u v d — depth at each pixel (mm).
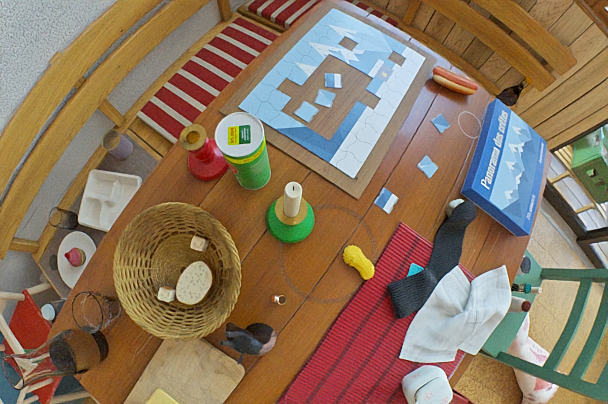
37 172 613
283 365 455
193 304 456
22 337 597
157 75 918
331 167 537
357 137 550
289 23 946
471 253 503
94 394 420
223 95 578
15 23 340
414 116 572
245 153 359
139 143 863
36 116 519
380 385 442
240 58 899
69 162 772
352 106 569
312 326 473
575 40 505
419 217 520
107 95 716
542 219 1277
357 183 531
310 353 461
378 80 585
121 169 840
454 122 572
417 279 475
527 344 967
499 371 1075
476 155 528
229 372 436
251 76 585
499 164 497
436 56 618
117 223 511
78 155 796
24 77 453
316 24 623
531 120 929
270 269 497
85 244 769
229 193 528
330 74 585
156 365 433
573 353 1052
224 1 890
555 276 688
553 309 1143
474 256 502
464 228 510
